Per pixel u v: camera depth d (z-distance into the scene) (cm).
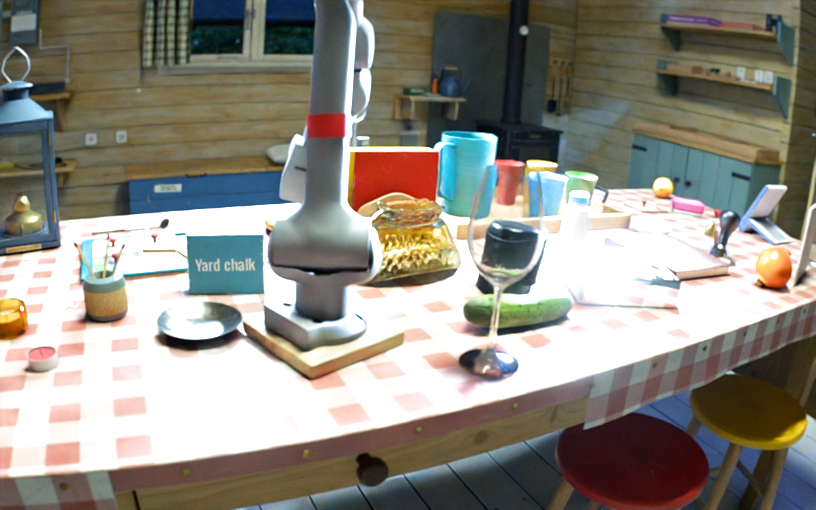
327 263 65.5
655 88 374.7
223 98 344.7
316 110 63.4
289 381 61.9
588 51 429.4
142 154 333.4
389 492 149.9
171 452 48.0
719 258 111.2
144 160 335.1
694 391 119.4
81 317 71.1
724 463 107.1
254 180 329.9
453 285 91.7
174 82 328.3
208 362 64.1
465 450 69.2
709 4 319.2
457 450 68.6
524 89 430.9
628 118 402.0
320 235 64.5
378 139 397.8
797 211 310.7
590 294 86.2
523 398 62.8
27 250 92.1
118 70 310.9
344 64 62.7
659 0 356.5
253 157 360.0
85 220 113.1
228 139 354.6
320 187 64.6
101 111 313.9
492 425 69.7
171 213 121.2
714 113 332.1
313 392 60.2
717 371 80.3
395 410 58.1
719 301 90.5
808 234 98.9
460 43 396.9
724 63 318.4
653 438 102.5
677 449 98.7
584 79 438.3
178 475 47.7
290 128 369.4
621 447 100.1
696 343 75.7
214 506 56.5
